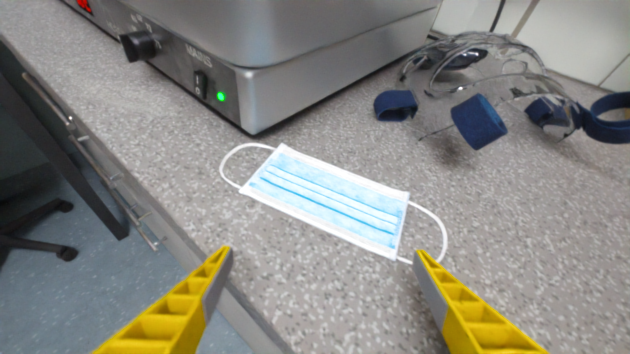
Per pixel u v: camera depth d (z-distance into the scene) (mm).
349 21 258
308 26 219
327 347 151
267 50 201
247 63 204
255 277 173
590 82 456
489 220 228
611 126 248
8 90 633
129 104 283
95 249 1078
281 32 200
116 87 301
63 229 1121
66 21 403
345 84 328
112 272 1025
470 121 217
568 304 184
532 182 269
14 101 650
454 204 236
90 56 341
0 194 1160
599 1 407
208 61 230
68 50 345
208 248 183
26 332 872
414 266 144
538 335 168
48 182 1264
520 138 322
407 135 301
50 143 749
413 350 154
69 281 988
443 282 129
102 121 260
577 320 178
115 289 986
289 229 200
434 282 122
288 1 190
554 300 185
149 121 267
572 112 274
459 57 381
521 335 96
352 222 210
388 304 171
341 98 340
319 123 298
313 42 234
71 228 1128
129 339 97
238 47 195
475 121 214
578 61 452
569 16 433
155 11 239
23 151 1141
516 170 279
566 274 200
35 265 1013
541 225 231
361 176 247
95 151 827
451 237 212
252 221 201
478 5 499
